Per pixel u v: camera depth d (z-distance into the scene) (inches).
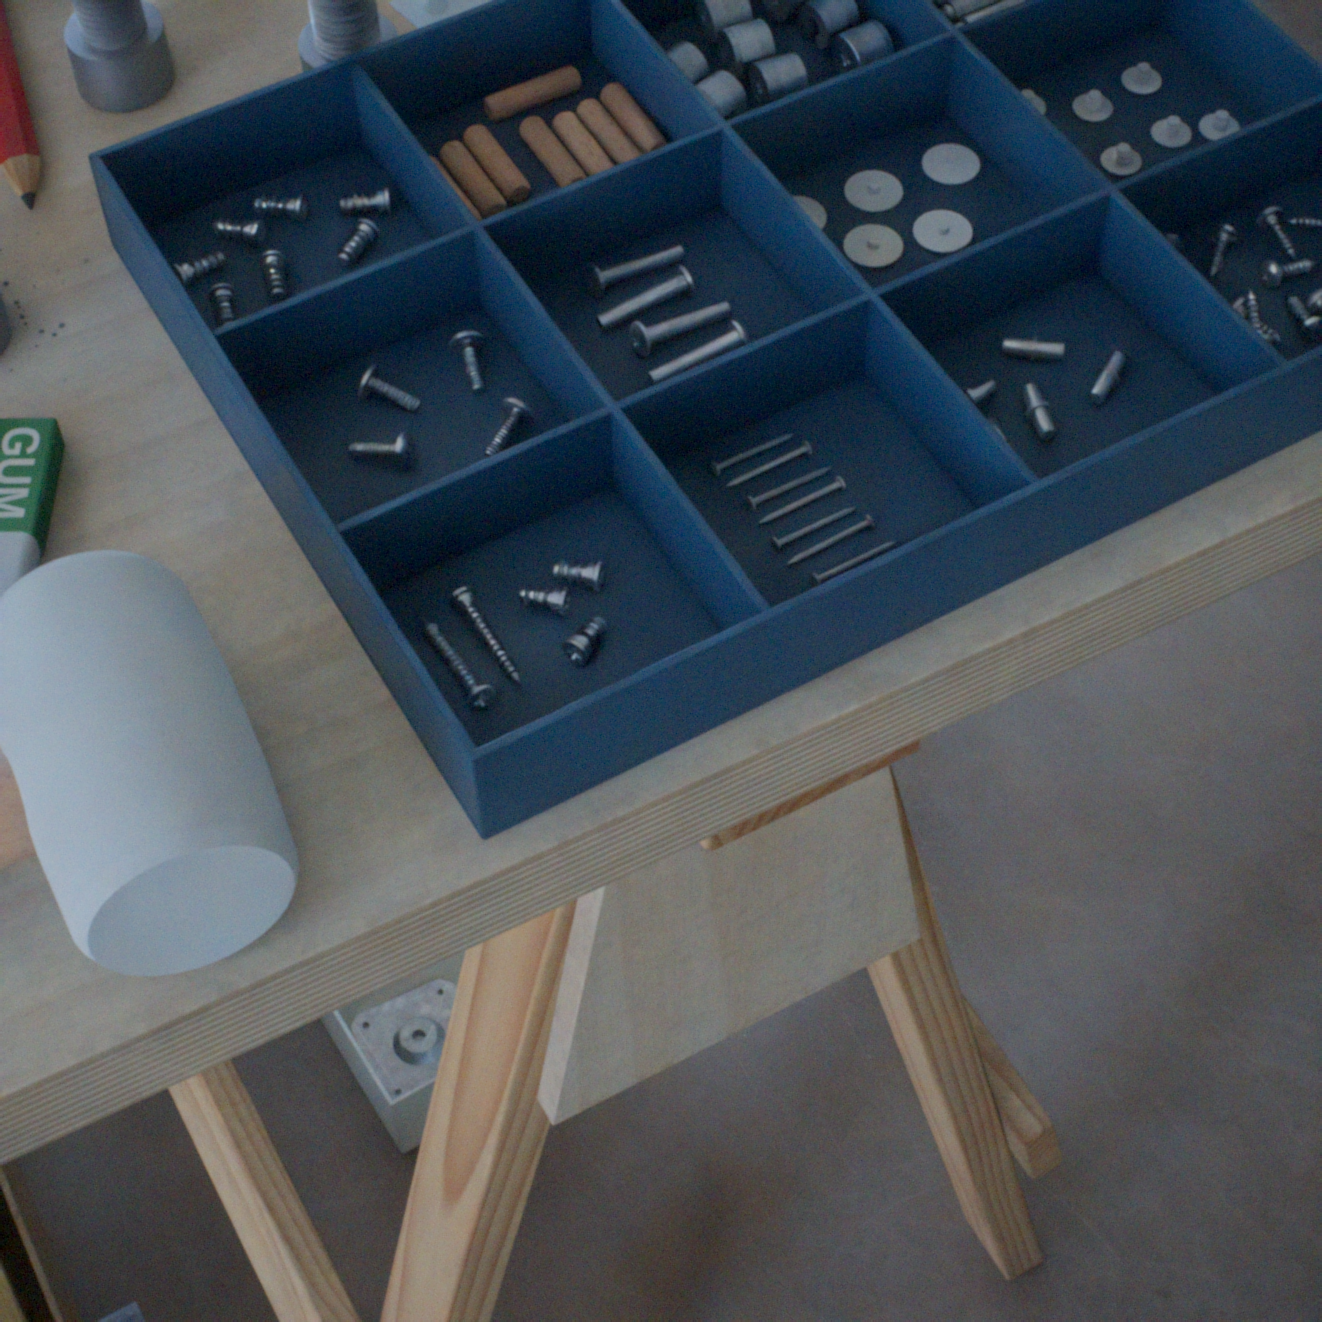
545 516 24.83
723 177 27.05
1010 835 58.52
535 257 26.47
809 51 29.01
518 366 26.08
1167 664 61.43
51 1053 21.53
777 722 23.52
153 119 28.69
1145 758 59.77
